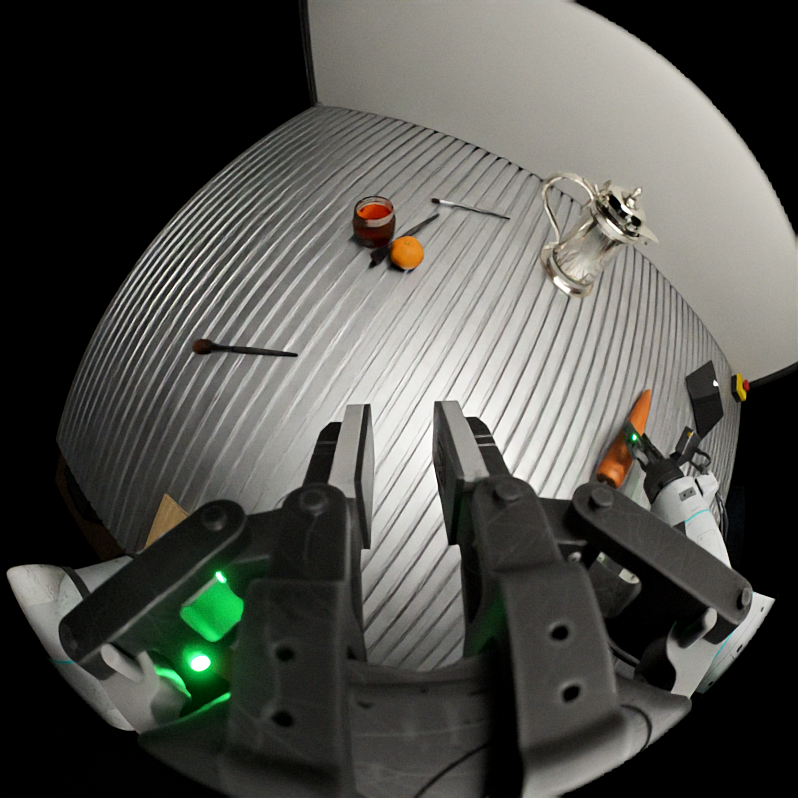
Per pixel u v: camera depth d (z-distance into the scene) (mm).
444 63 381
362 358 496
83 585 138
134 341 488
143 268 522
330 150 595
